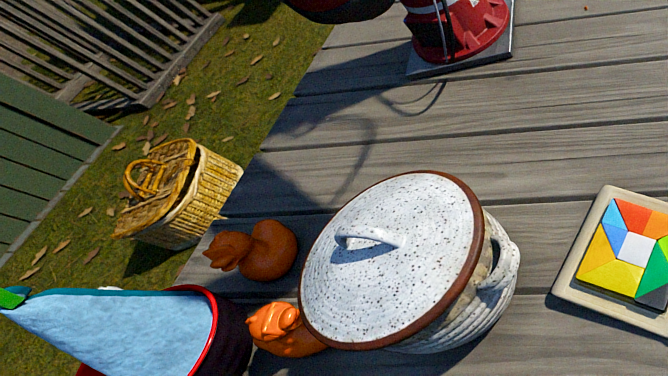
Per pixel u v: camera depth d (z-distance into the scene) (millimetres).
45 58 2248
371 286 373
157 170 1386
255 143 1611
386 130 723
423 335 397
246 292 600
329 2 353
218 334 486
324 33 1928
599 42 747
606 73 705
